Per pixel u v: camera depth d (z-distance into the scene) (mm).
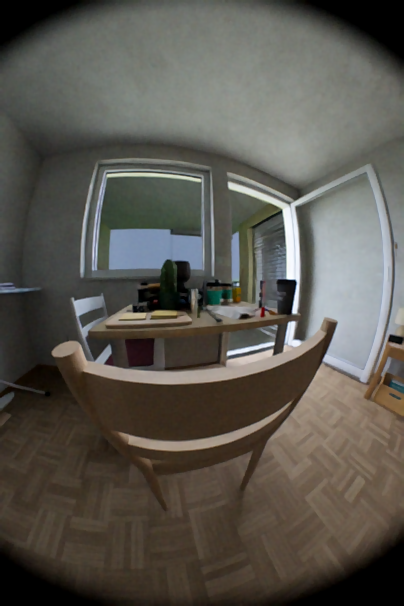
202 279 1095
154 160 878
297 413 574
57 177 649
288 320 435
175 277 504
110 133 593
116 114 432
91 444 384
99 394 80
